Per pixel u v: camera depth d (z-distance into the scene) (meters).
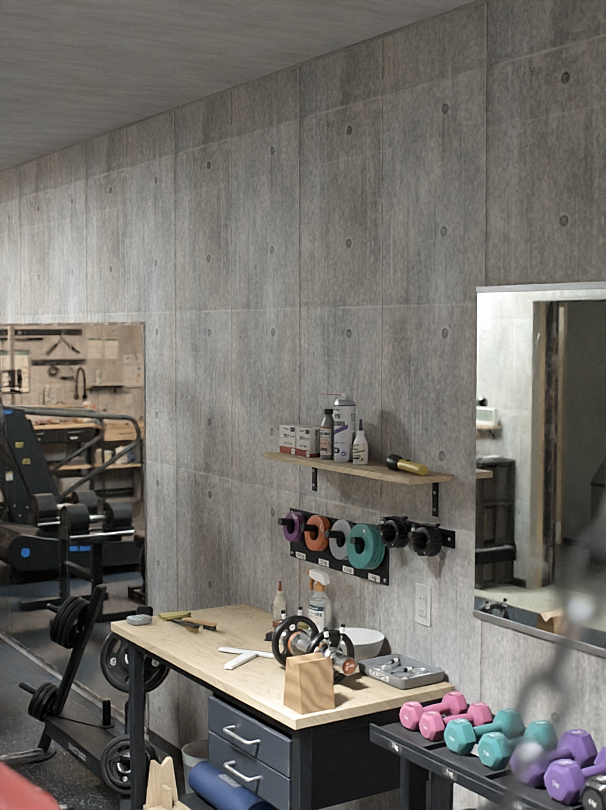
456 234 3.269
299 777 3.065
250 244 4.233
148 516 5.049
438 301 3.346
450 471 3.328
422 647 3.464
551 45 2.930
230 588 4.450
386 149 3.527
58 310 5.868
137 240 5.047
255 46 3.671
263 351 4.181
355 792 3.218
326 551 3.870
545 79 2.953
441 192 3.317
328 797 3.170
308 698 3.079
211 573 4.577
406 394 3.488
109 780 4.216
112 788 4.205
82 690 5.781
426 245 3.383
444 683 3.340
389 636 3.601
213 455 4.528
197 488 4.651
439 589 3.387
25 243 6.249
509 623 3.124
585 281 2.865
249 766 3.276
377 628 3.653
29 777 4.703
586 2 2.825
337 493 3.815
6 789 0.963
